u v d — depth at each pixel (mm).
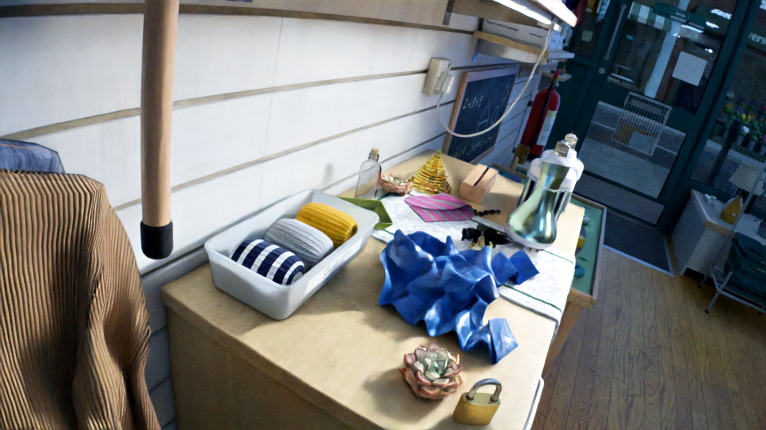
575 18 930
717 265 2622
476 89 1434
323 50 650
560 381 1662
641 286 2499
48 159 283
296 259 548
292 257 545
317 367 477
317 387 453
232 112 537
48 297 263
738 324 2330
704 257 2651
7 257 227
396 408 450
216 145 535
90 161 388
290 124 653
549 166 760
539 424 1451
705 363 1928
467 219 879
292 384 465
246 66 525
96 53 350
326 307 569
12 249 228
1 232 215
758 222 2879
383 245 735
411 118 1064
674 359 1917
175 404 637
